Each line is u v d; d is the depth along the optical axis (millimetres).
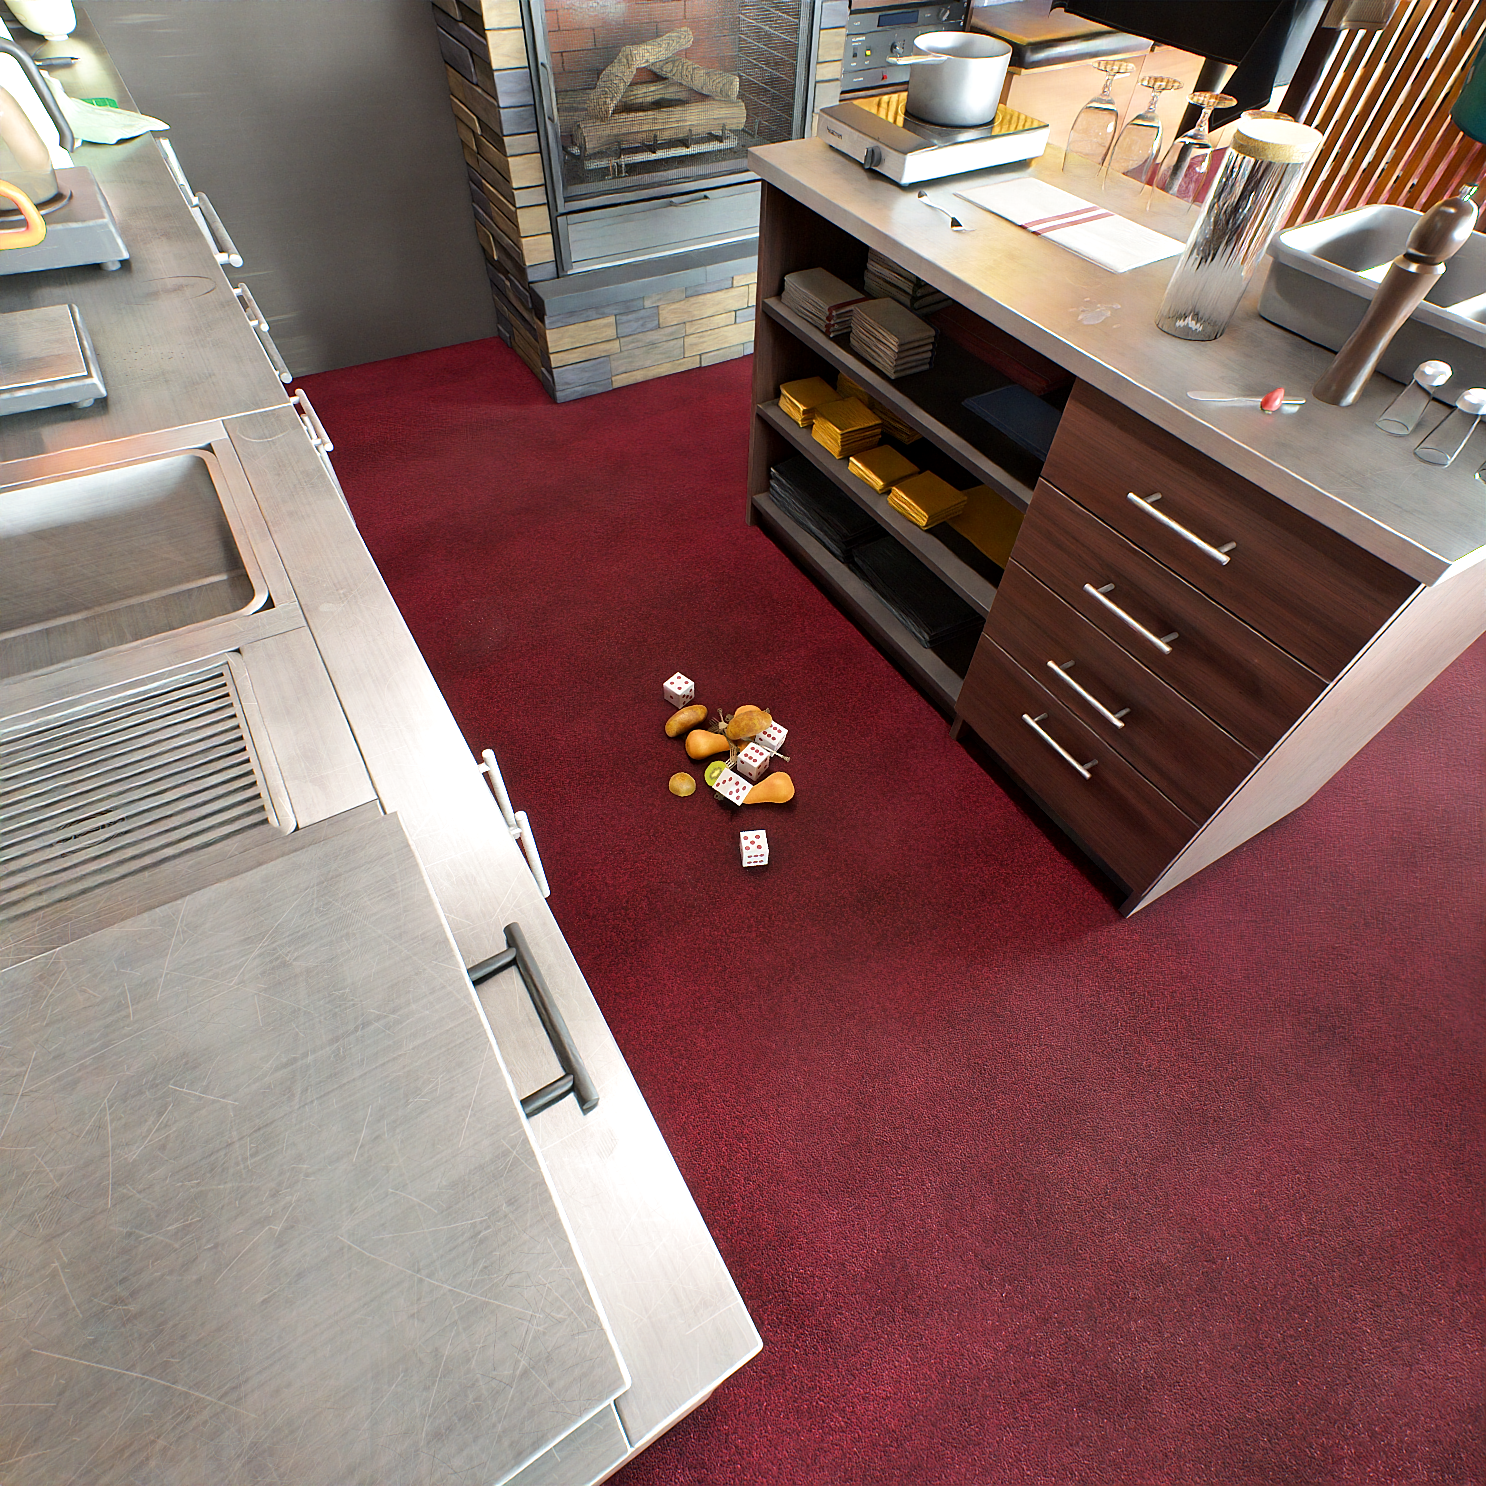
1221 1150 1372
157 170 1447
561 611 2115
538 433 2623
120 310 1141
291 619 787
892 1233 1275
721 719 1868
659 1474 1098
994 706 1690
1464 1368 1211
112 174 1425
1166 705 1317
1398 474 1016
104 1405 421
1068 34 2756
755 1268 1240
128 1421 417
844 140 1627
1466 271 1247
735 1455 1112
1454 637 1308
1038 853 1715
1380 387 1149
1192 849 1451
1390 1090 1446
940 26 2709
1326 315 1189
